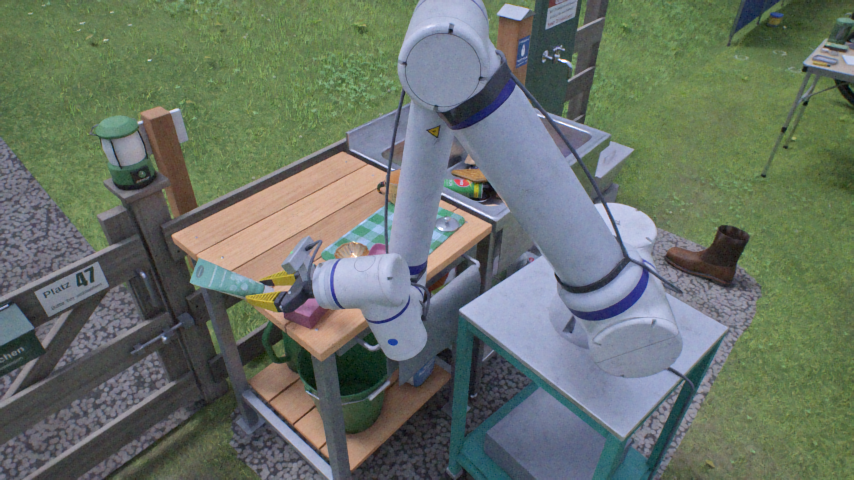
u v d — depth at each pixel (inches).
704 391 84.42
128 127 56.23
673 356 38.90
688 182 130.97
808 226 117.44
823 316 97.02
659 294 38.82
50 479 66.01
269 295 44.22
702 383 85.59
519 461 61.75
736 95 170.78
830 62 115.83
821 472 74.31
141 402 72.31
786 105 165.24
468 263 63.16
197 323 72.45
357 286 40.52
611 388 46.06
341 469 60.67
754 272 106.08
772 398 83.55
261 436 78.02
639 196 126.49
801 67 189.29
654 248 111.59
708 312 97.58
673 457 75.92
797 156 141.24
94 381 64.96
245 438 77.84
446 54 27.75
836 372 87.44
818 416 81.12
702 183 130.96
